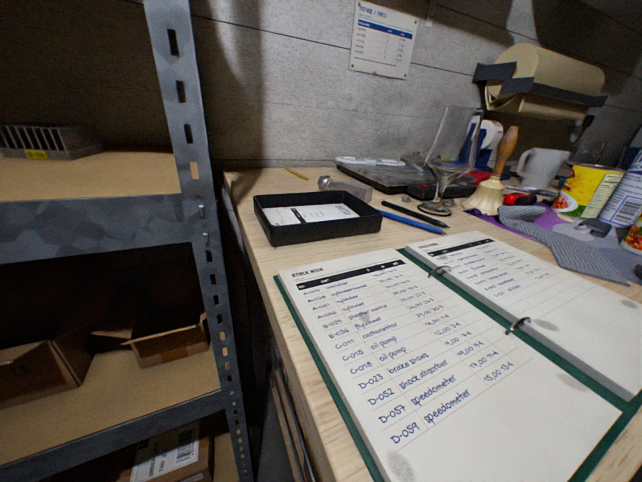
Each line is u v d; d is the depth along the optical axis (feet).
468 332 0.629
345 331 0.599
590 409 0.477
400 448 0.395
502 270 0.917
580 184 1.603
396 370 0.518
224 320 1.324
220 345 1.392
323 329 0.599
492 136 2.609
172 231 1.014
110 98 1.669
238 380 1.591
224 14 1.717
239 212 1.301
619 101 4.396
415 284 0.795
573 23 3.104
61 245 0.879
